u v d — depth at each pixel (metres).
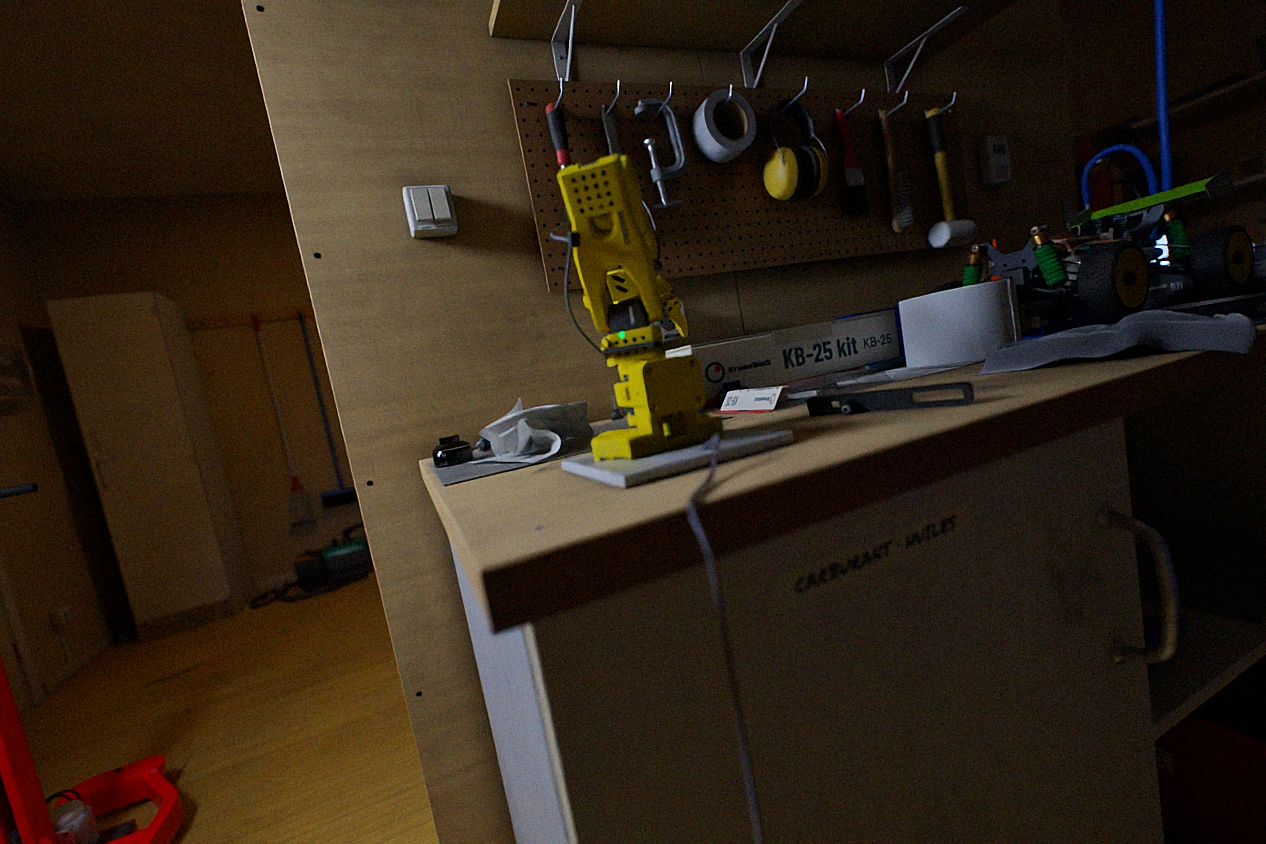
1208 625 0.721
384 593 0.884
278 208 3.544
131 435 2.924
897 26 1.138
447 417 0.917
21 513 2.556
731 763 0.336
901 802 0.393
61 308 2.806
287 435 3.585
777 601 0.347
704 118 1.004
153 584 2.971
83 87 2.248
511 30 0.926
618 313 0.493
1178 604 0.447
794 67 1.182
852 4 1.032
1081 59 2.923
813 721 0.360
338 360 0.853
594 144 0.985
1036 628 0.450
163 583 2.988
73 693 2.435
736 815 0.338
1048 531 0.454
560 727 0.293
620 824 0.307
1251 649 0.662
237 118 2.655
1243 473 0.916
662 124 1.037
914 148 1.293
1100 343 0.559
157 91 2.355
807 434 0.439
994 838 0.433
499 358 0.948
